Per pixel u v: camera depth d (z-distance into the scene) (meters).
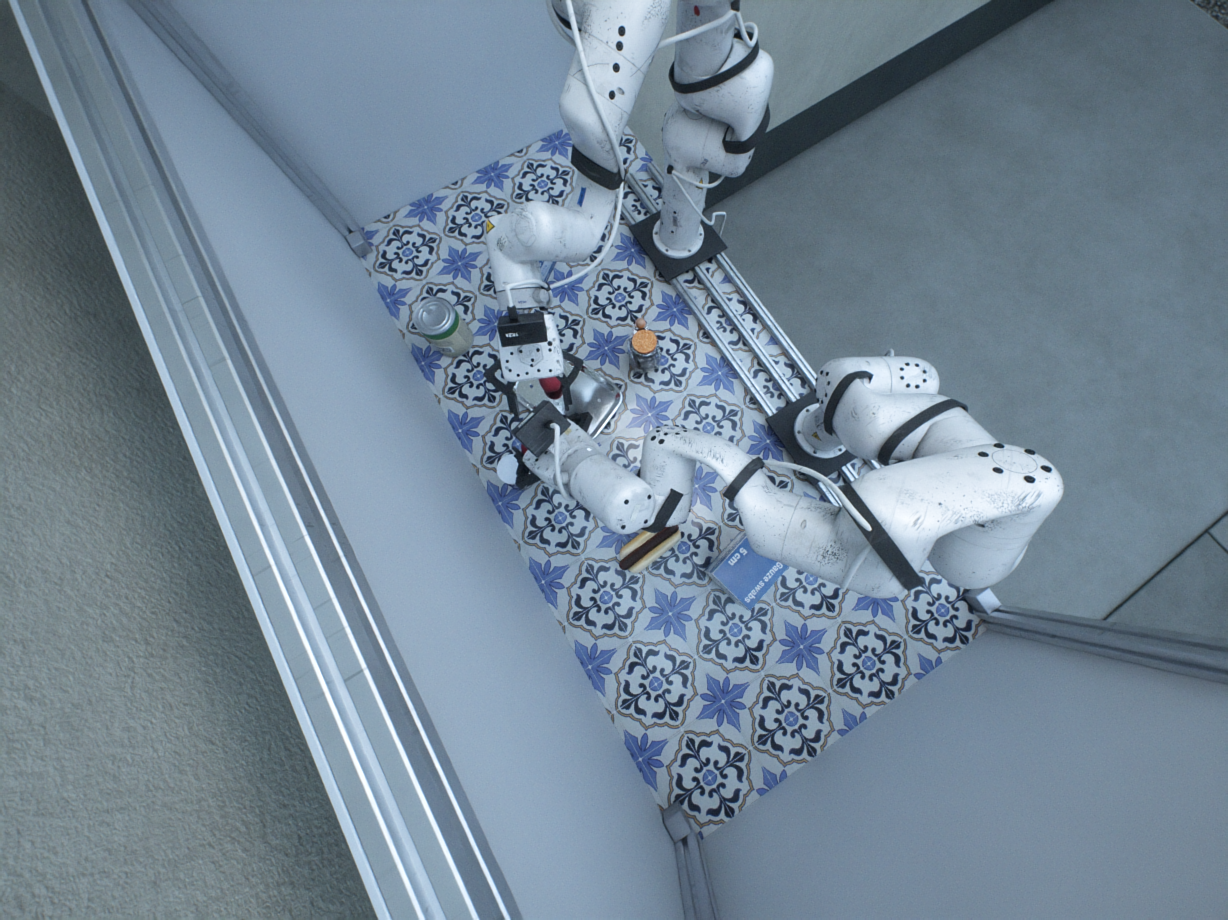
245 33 0.702
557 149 1.136
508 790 0.389
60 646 0.318
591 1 0.455
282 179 0.820
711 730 0.836
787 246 1.991
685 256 1.029
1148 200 2.043
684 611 0.884
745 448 0.959
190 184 0.472
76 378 0.459
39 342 0.446
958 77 2.206
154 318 0.302
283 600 0.260
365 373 0.649
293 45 0.743
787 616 0.882
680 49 0.619
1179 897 0.385
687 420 0.973
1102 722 0.568
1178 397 1.828
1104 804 0.483
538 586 0.894
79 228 0.599
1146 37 2.262
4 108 0.609
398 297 1.042
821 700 0.848
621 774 0.711
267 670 0.453
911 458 0.582
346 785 0.239
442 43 0.853
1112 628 0.647
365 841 0.233
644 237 1.047
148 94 0.499
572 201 0.649
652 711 0.844
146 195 0.324
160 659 0.371
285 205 0.747
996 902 0.458
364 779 0.241
